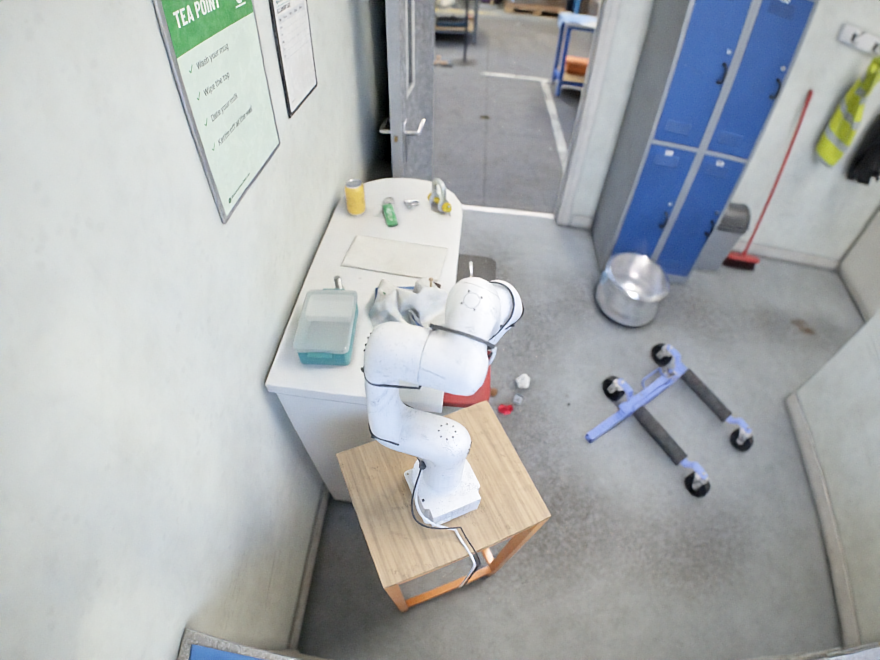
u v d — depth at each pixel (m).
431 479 0.823
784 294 2.575
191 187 0.689
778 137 2.127
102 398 0.525
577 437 1.963
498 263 2.680
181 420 0.730
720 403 1.915
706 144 1.861
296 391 1.071
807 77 1.801
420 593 1.546
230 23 0.681
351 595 1.536
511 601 1.522
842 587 1.351
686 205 2.154
